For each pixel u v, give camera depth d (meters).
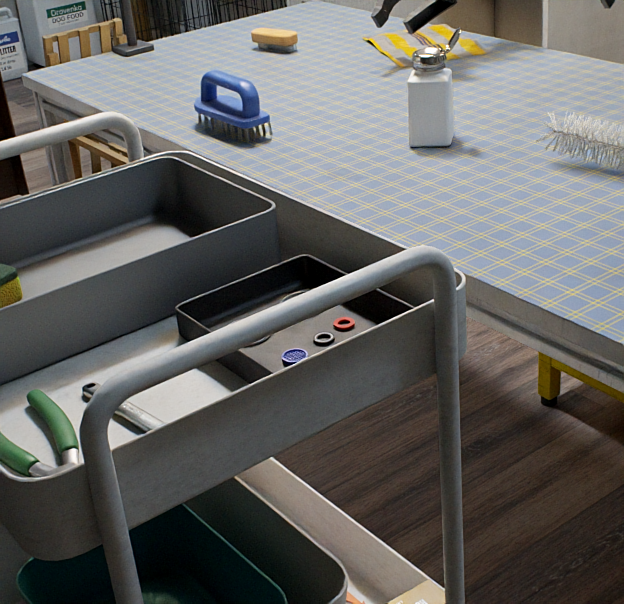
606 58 3.009
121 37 3.250
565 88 1.602
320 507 1.232
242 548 1.176
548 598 1.770
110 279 0.932
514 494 2.014
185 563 1.211
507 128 1.468
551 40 2.847
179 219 1.185
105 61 1.985
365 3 3.393
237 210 1.093
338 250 1.011
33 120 4.401
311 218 1.030
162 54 1.994
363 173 1.367
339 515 1.200
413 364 0.844
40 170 3.852
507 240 1.154
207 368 0.902
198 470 0.744
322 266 0.997
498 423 2.221
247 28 2.116
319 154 1.443
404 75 1.735
